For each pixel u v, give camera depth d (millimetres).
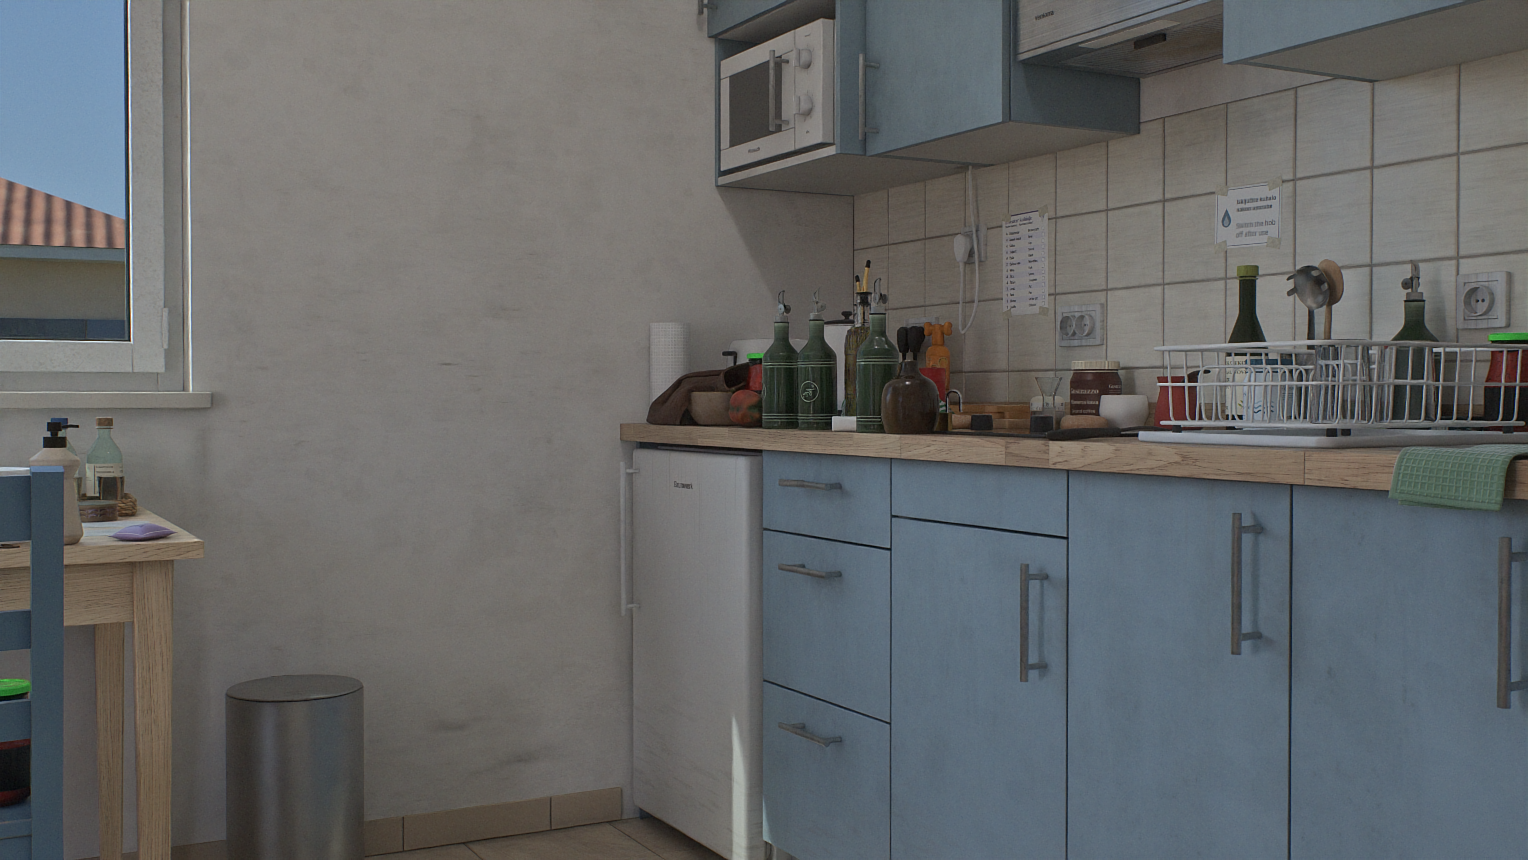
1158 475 1965
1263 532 1808
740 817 2944
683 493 3157
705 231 3515
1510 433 1974
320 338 3100
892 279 3556
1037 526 2181
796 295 3634
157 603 2227
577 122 3359
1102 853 2065
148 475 2947
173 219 3055
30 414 2847
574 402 3367
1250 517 1826
